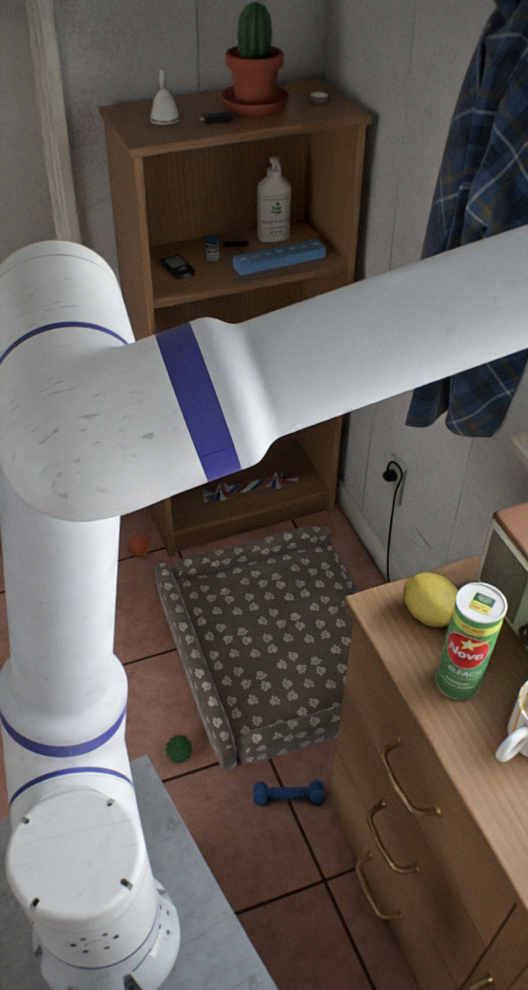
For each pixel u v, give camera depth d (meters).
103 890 0.907
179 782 1.932
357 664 1.430
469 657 1.156
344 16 1.790
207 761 1.971
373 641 1.303
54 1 1.637
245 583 2.279
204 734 2.022
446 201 1.390
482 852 1.129
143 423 0.575
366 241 1.988
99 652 0.944
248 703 2.018
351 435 2.372
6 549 0.840
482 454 1.743
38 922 0.915
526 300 0.597
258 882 1.766
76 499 0.590
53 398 0.582
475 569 1.405
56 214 1.989
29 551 0.813
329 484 2.476
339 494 2.537
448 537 1.976
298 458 2.583
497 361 1.545
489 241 0.614
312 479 2.518
